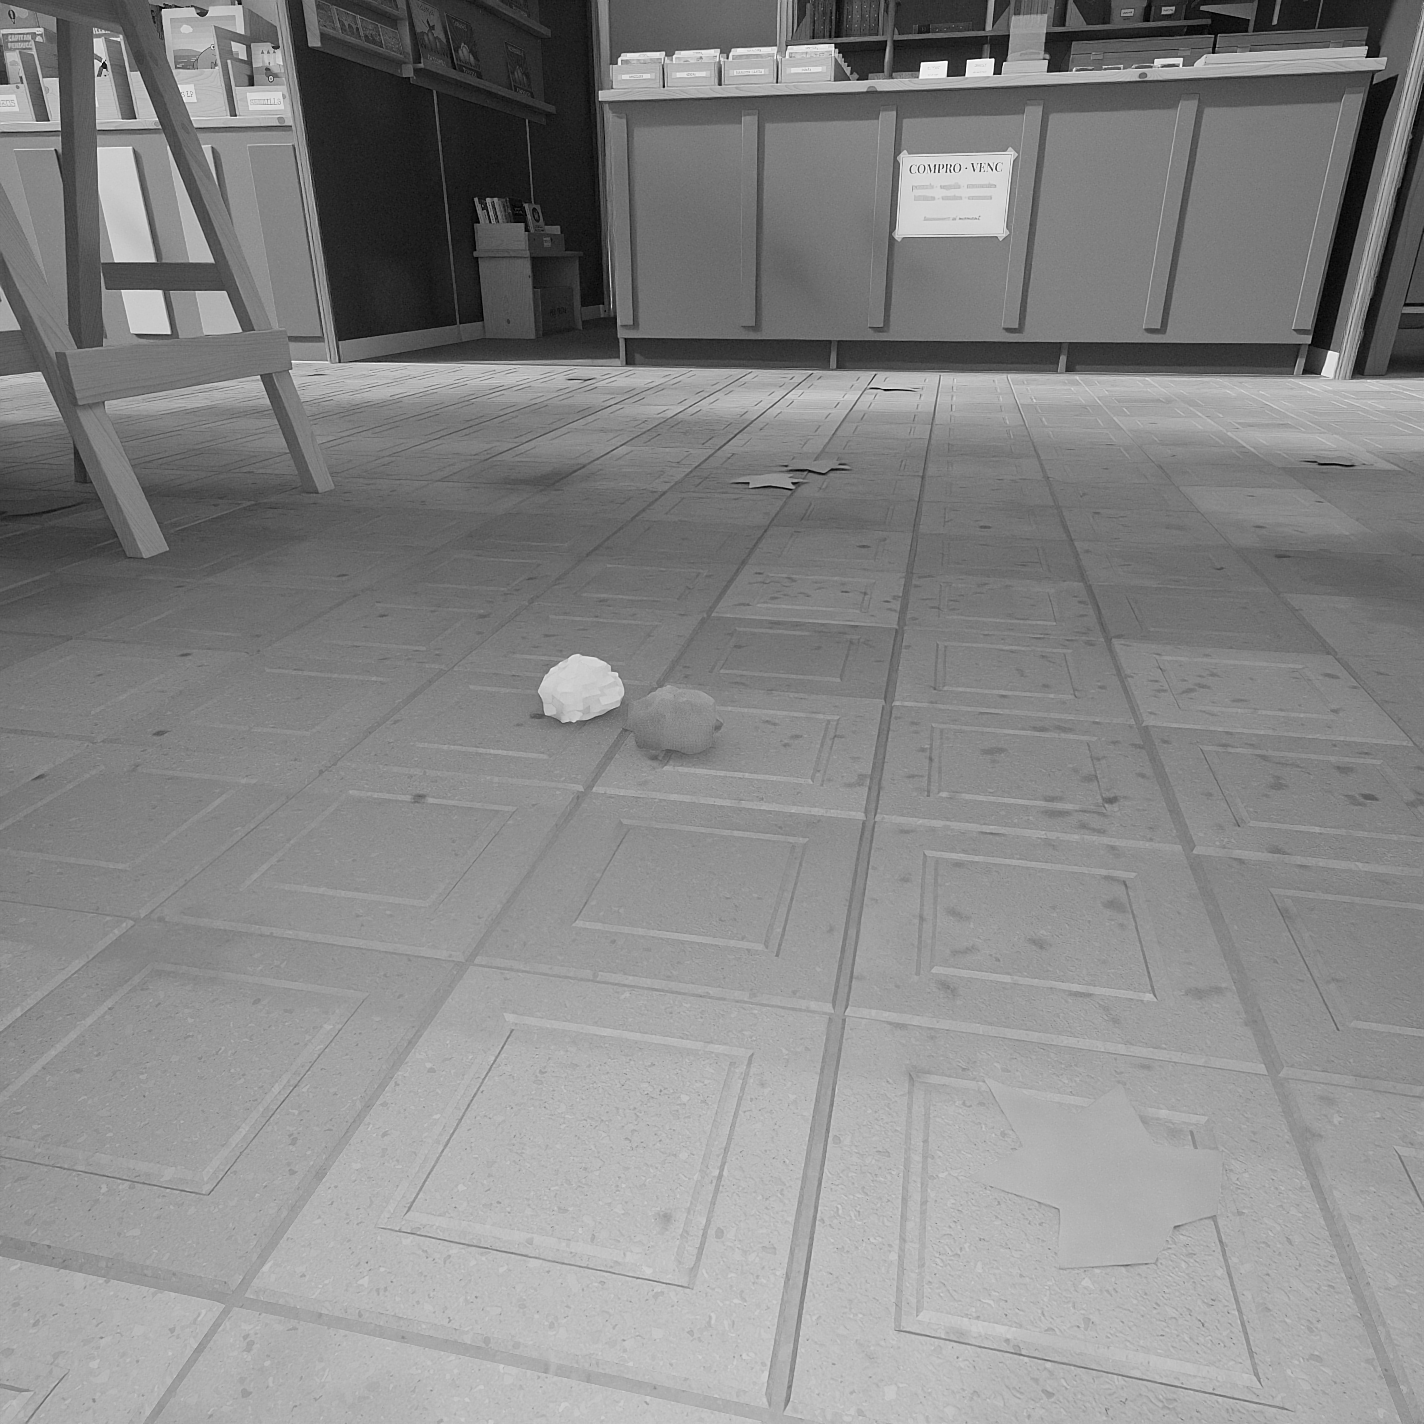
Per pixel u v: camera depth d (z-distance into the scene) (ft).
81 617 3.592
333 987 1.758
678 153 10.632
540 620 3.528
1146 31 16.646
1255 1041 1.649
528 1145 1.445
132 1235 1.319
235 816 2.297
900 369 11.101
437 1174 1.401
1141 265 10.159
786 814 2.295
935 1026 1.679
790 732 2.689
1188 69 9.389
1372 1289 1.244
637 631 3.419
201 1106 1.516
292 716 2.795
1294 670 3.072
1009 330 10.635
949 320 10.716
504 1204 1.356
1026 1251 1.288
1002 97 9.851
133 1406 1.123
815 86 10.054
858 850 2.161
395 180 12.887
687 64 10.326
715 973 1.787
